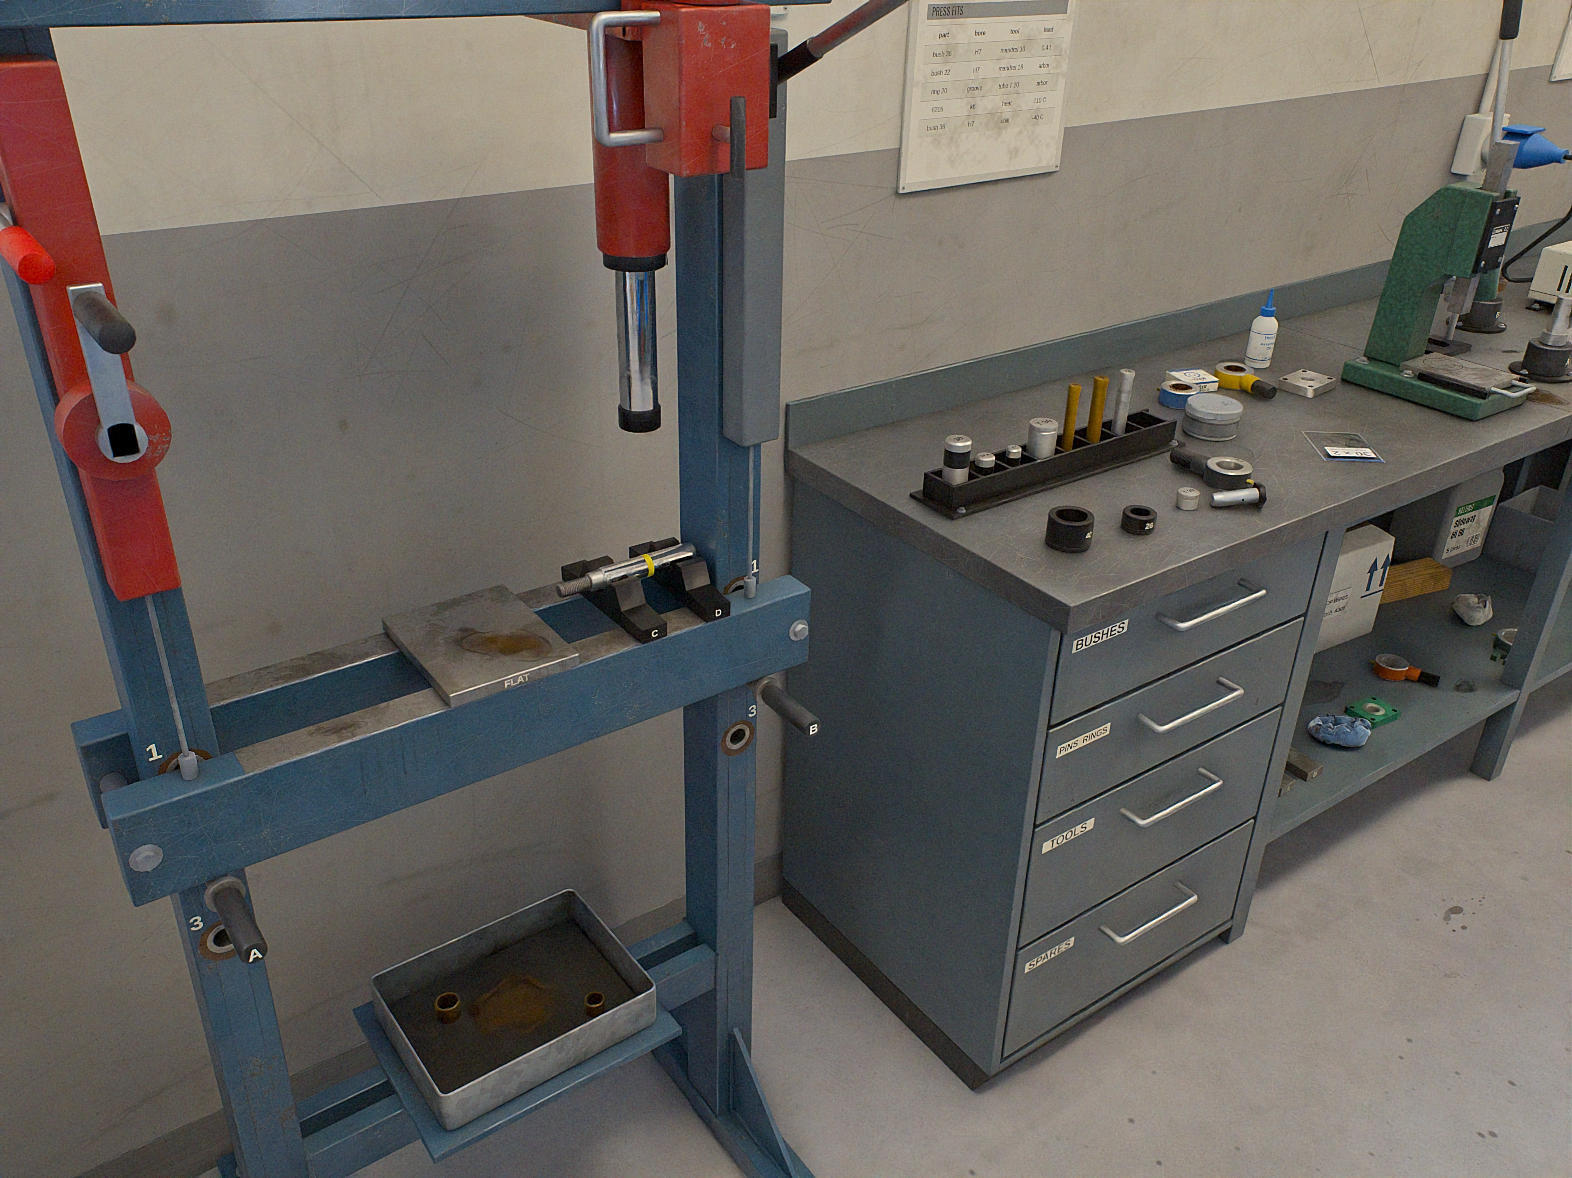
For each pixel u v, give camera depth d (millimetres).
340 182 1421
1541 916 2381
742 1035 1853
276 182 1383
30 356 1026
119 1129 1748
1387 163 2564
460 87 1455
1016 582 1603
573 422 1714
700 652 1439
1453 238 2086
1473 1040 2123
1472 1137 1961
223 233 1373
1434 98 2567
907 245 1929
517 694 1314
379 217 1460
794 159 1751
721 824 1646
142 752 1161
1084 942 1958
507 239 1558
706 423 1400
